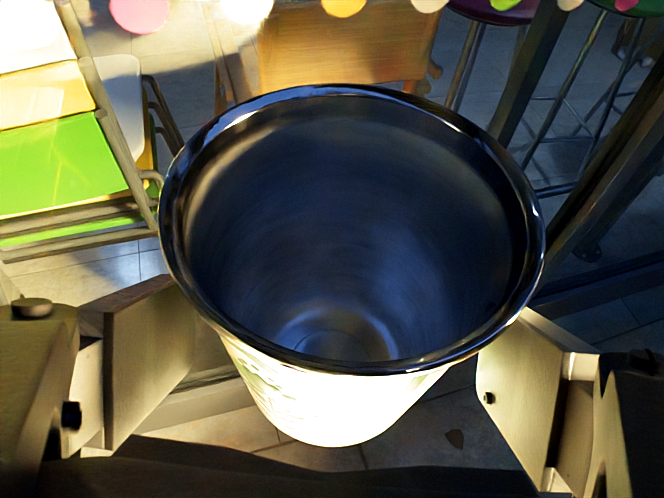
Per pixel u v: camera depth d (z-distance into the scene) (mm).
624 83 2348
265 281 157
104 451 1036
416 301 155
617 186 810
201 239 107
